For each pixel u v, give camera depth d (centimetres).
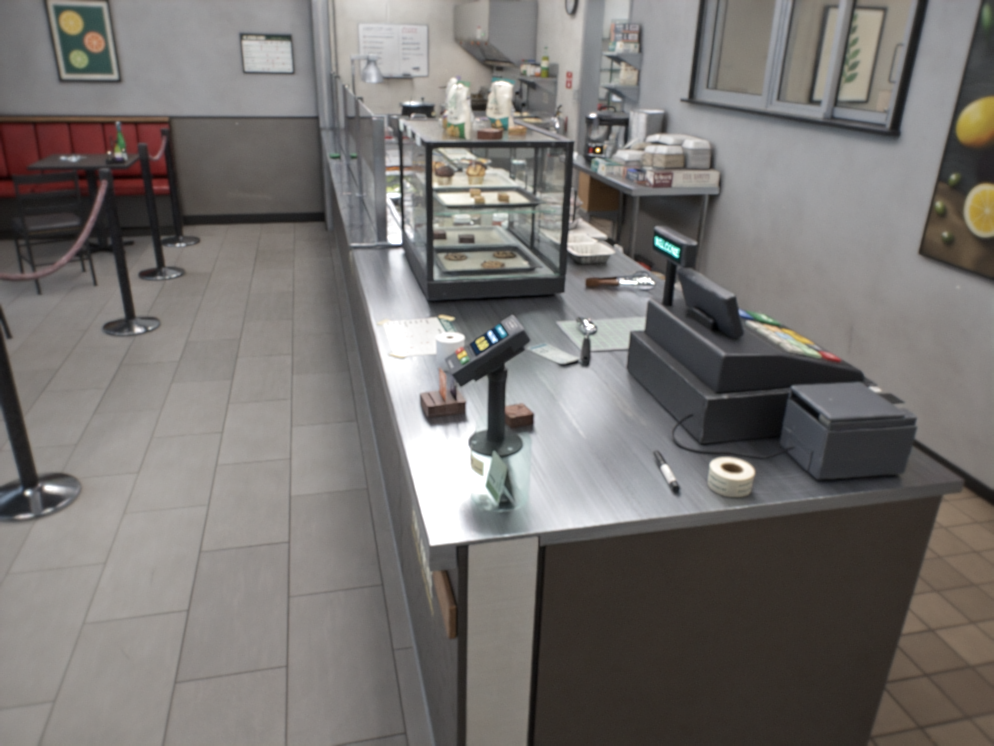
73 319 484.4
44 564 261.0
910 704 213.9
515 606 135.5
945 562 274.1
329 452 336.4
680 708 156.4
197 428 354.0
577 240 317.7
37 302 513.2
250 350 443.6
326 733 200.3
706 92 509.3
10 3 630.7
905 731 205.5
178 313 499.7
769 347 160.6
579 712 150.0
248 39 680.5
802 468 152.0
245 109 702.8
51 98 663.9
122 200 666.6
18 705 206.2
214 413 368.4
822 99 398.1
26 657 222.1
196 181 717.2
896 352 355.2
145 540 274.7
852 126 363.2
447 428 164.2
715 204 504.3
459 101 229.3
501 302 244.9
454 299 246.6
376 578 258.5
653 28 574.1
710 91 504.2
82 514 288.7
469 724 144.3
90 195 618.6
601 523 132.9
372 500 302.2
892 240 352.7
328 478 316.5
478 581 131.3
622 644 145.4
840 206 385.6
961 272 316.3
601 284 262.4
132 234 685.0
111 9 648.6
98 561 263.3
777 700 162.7
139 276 568.5
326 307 517.9
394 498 248.3
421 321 226.2
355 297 404.0
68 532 278.1
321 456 333.0
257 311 507.0
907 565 155.4
